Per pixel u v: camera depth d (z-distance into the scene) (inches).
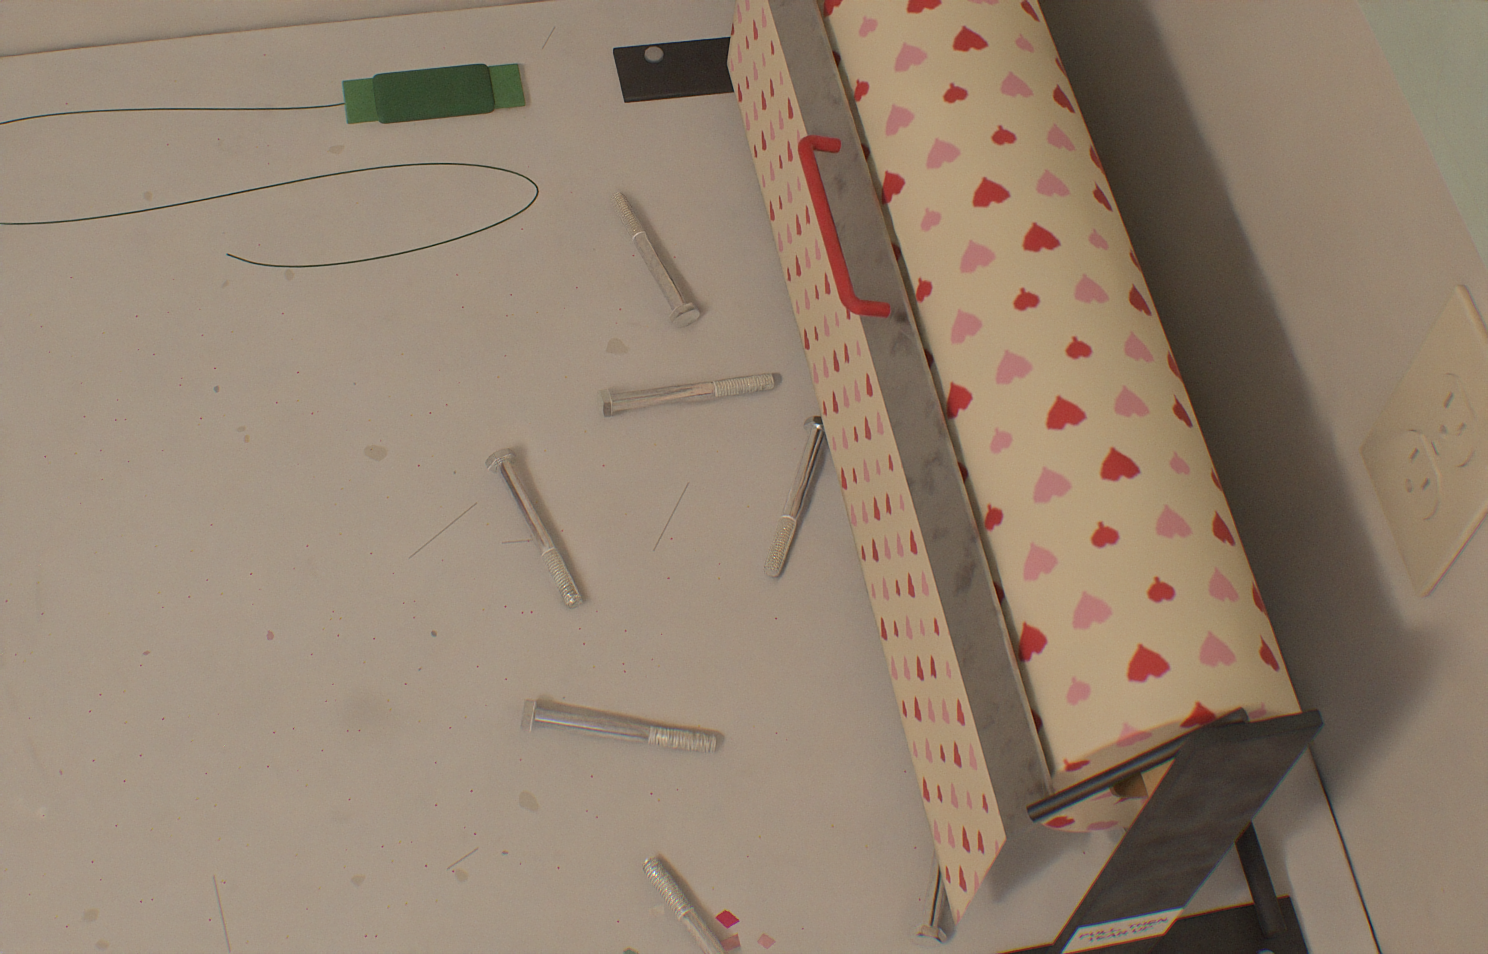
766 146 40.96
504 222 42.50
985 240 32.25
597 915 34.24
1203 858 29.49
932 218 32.91
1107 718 27.91
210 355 40.20
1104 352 30.98
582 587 37.84
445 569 37.87
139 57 44.45
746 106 42.33
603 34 45.62
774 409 40.32
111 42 44.82
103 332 40.34
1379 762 34.33
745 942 34.12
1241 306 38.28
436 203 42.68
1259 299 37.49
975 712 29.18
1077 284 31.67
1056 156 33.25
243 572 37.54
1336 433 34.98
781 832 35.32
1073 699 28.33
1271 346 37.19
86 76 44.06
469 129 43.85
